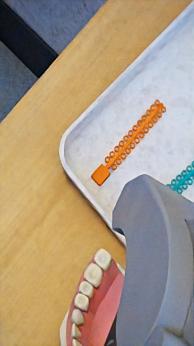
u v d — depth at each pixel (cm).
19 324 47.3
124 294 33.7
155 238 32.7
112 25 55.9
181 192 50.6
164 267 31.0
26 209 50.2
